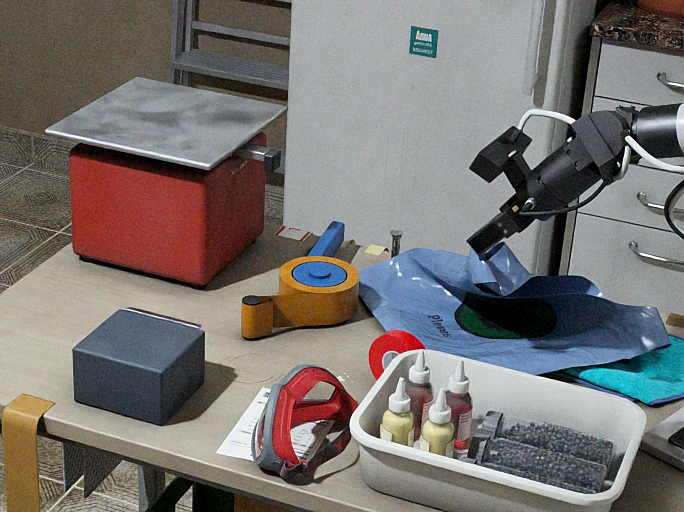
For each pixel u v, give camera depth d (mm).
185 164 1780
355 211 3123
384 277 1935
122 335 1628
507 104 2881
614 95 2970
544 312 1833
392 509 1478
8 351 1724
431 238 3077
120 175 1857
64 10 4001
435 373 1638
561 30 2778
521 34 2808
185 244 1862
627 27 2867
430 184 3024
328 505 1493
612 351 1743
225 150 1812
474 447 1526
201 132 1864
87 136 1828
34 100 4171
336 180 3109
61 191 4083
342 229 2003
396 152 3024
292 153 3124
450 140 2963
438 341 1778
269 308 1771
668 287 3101
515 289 1728
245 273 1950
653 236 3066
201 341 1645
